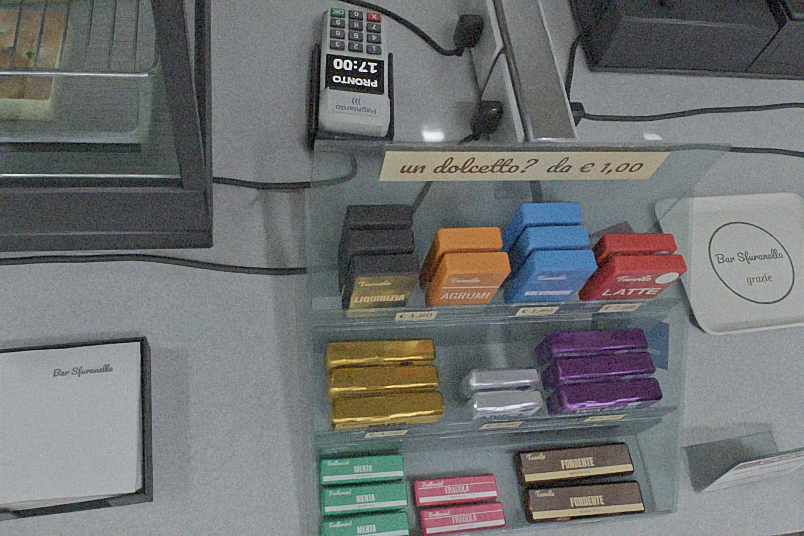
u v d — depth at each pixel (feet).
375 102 2.456
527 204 1.804
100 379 1.929
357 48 2.596
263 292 2.248
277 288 2.263
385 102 2.475
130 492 1.816
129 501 1.856
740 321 2.502
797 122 3.048
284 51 2.721
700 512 2.170
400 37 2.863
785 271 2.641
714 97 3.024
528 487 2.059
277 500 1.970
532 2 2.630
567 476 2.085
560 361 1.956
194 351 2.122
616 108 2.892
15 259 2.132
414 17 2.928
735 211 2.732
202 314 2.179
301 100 2.628
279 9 2.814
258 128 2.536
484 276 1.712
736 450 2.286
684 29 2.772
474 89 2.806
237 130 2.515
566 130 2.372
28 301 2.104
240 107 2.564
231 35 2.710
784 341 2.514
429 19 2.938
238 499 1.954
